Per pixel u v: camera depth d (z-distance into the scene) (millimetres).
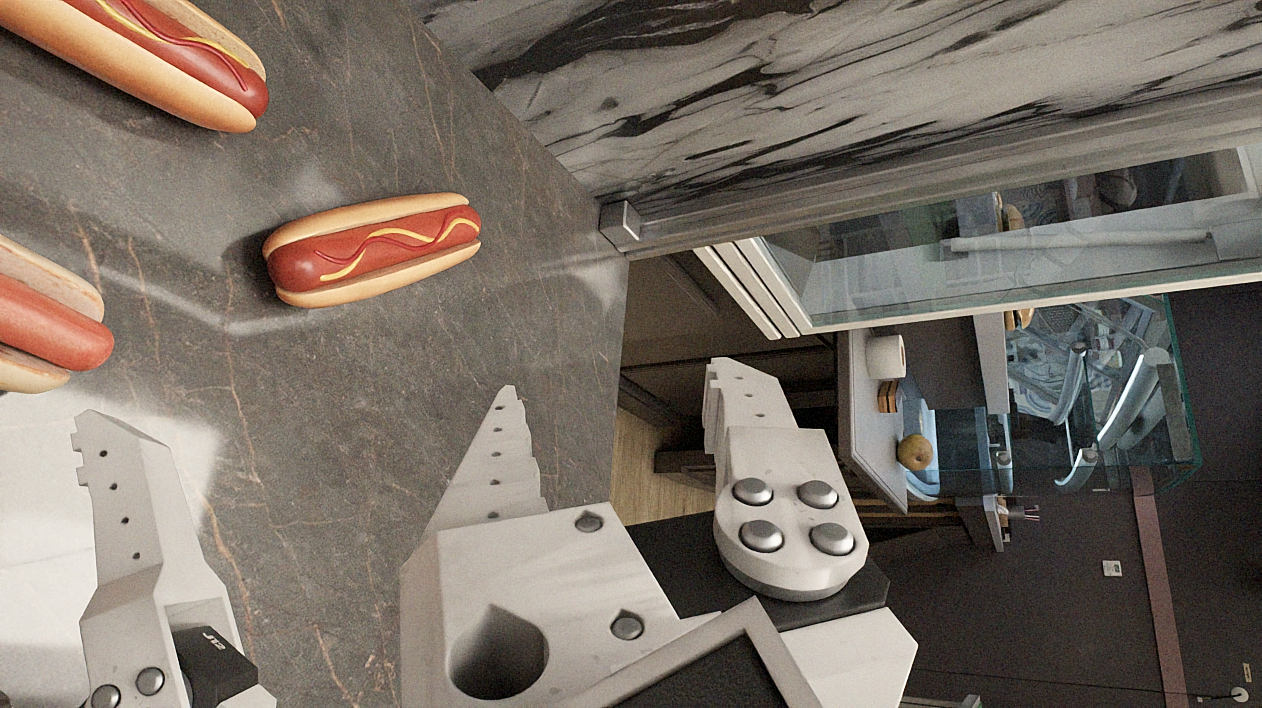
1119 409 2083
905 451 1478
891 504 1479
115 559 171
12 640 229
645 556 102
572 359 559
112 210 270
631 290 955
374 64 401
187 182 298
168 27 266
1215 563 3647
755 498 102
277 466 323
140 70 260
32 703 232
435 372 421
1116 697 3662
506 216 500
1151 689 3601
